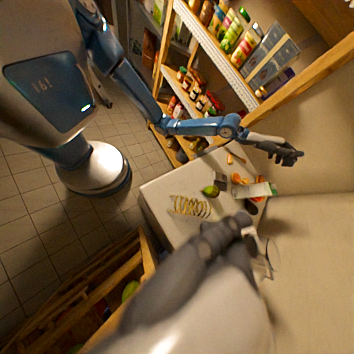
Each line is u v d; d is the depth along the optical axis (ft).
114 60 1.020
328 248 1.271
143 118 4.947
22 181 2.357
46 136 0.851
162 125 1.825
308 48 1.487
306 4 1.215
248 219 0.355
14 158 2.414
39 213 2.327
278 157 1.296
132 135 4.329
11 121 0.631
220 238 0.288
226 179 1.839
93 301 0.945
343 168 1.718
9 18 0.437
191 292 0.179
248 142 1.181
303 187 2.263
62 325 0.841
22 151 2.526
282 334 0.913
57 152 1.677
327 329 0.818
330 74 1.445
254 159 2.860
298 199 2.274
